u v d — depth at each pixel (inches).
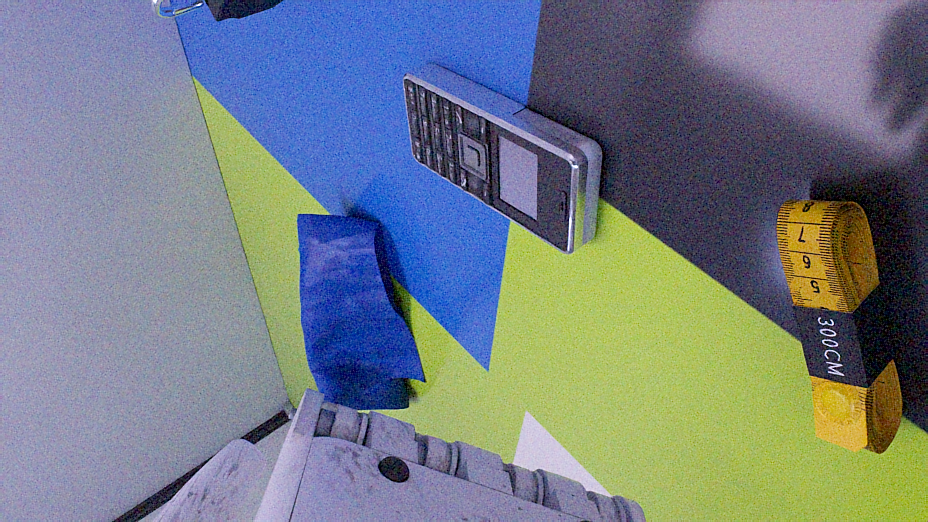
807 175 8.95
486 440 23.05
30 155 27.50
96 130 28.79
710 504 14.36
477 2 12.55
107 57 27.24
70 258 31.72
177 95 30.40
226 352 43.90
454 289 19.30
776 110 8.86
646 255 12.22
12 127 26.35
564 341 15.90
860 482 10.76
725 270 10.89
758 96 8.97
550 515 4.91
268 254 35.07
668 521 16.08
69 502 42.27
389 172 19.00
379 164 19.26
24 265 30.30
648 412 14.56
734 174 9.87
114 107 28.72
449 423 25.24
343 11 16.69
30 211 28.96
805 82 8.37
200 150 33.05
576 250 12.84
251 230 35.51
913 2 7.04
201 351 42.16
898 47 7.35
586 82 11.34
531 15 11.60
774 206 9.59
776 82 8.67
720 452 13.24
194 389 43.96
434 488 4.62
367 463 4.57
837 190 8.72
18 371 33.58
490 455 5.45
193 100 31.11
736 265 10.66
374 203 20.89
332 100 19.71
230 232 37.72
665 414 14.10
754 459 12.54
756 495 13.00
